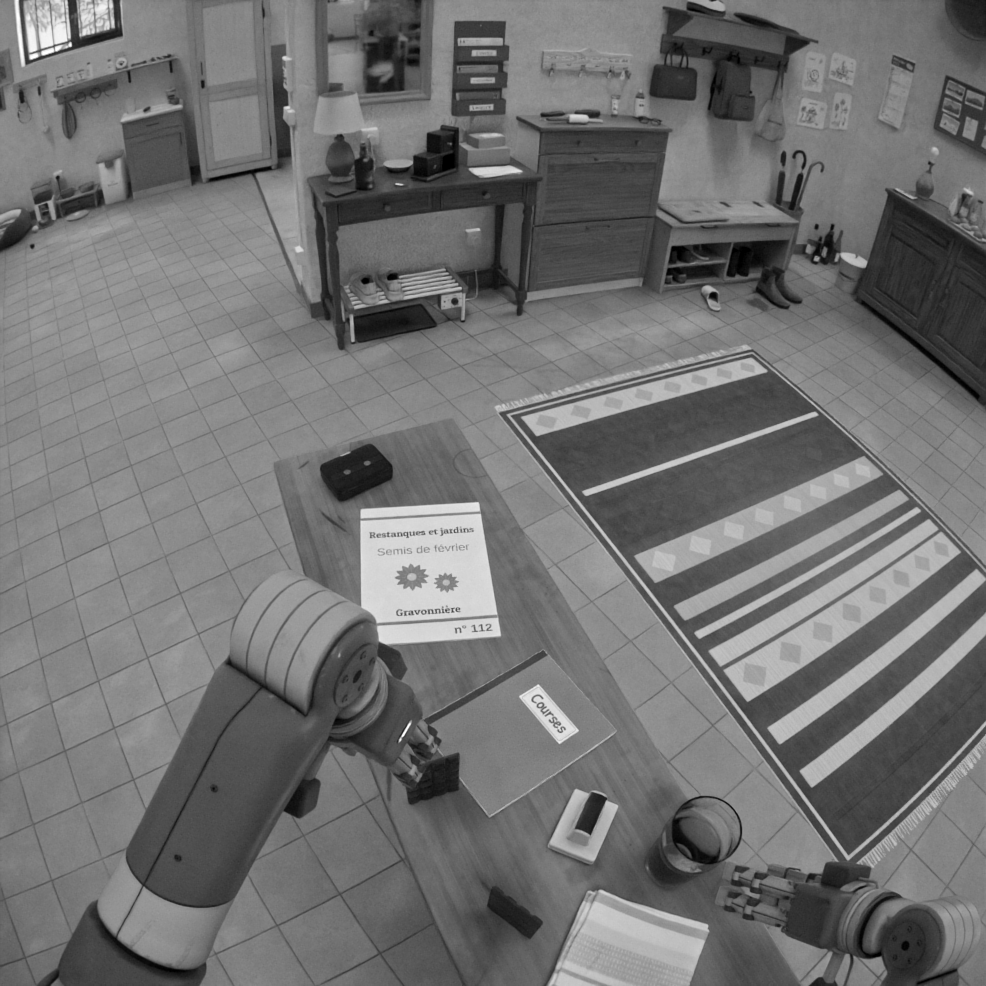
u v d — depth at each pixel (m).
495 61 2.923
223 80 4.724
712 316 3.804
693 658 2.143
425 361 3.283
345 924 1.487
